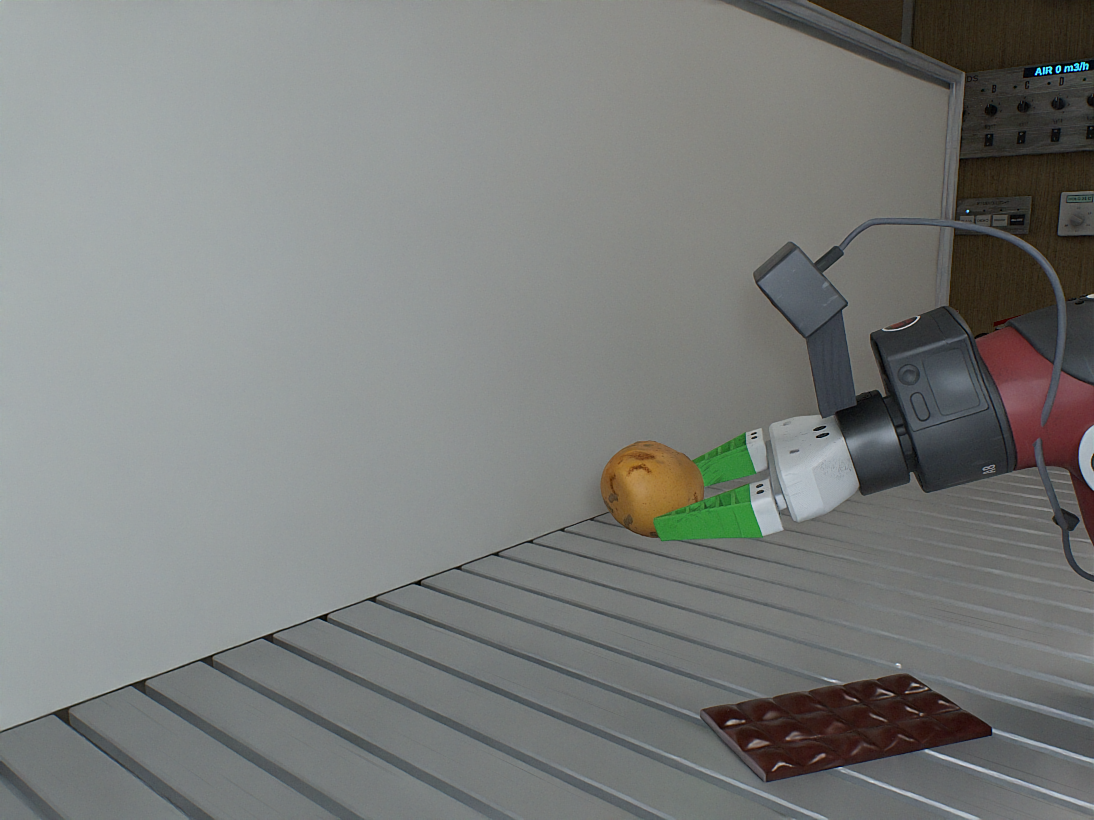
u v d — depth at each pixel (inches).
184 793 19.56
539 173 34.41
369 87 28.12
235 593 26.53
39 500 22.15
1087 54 102.18
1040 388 20.35
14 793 20.37
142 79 22.90
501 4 31.95
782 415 52.21
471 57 31.17
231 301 25.41
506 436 34.64
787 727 21.39
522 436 35.34
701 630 27.71
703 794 19.38
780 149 48.51
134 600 24.25
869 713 22.03
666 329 42.14
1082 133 102.53
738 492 21.94
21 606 22.11
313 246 27.23
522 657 26.40
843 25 51.20
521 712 22.86
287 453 27.35
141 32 22.75
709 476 25.64
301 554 28.14
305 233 26.97
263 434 26.65
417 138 29.77
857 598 30.18
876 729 21.35
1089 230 103.67
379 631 27.77
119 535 23.74
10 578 21.85
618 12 36.91
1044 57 104.91
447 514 32.73
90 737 22.47
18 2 20.62
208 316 24.94
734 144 44.89
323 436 28.27
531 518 36.30
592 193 36.94
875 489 22.38
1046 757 20.71
